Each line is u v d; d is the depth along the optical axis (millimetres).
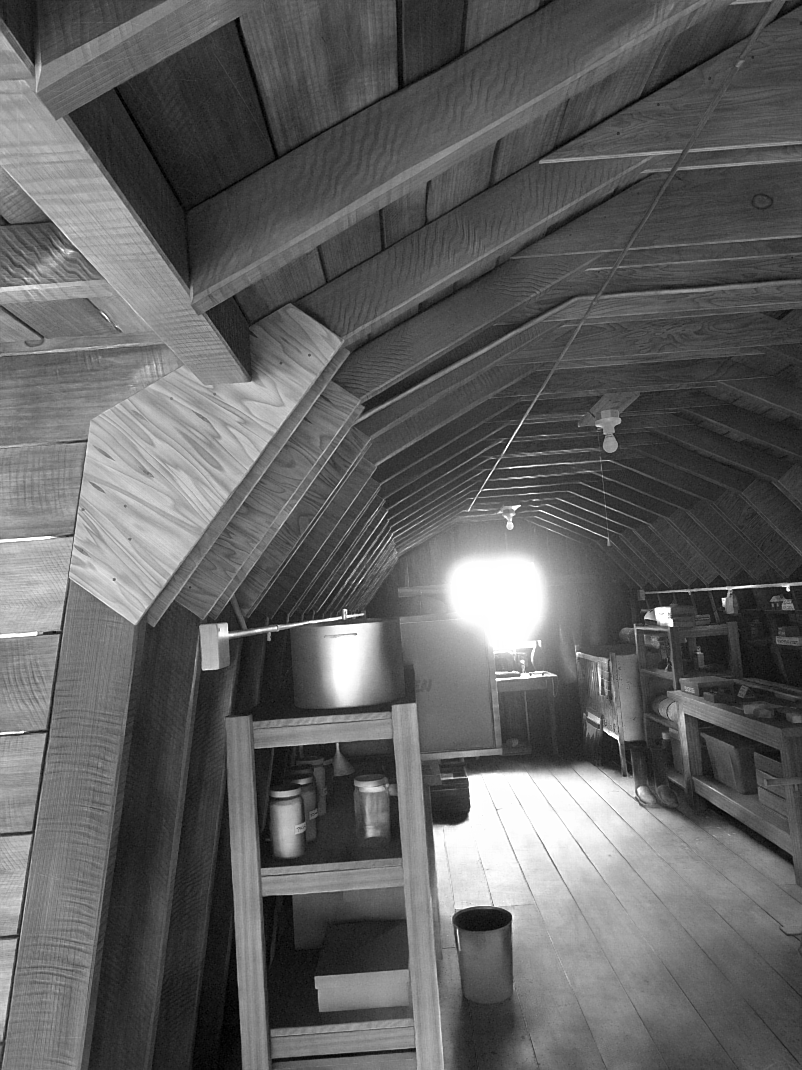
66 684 1324
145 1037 1655
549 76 990
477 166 1313
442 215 1404
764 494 4198
